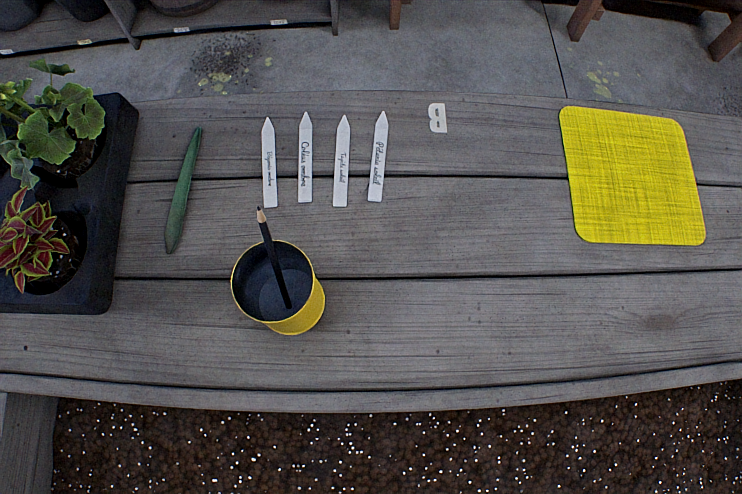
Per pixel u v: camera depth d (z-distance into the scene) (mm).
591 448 558
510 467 553
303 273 517
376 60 1674
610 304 517
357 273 521
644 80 1706
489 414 568
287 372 487
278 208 540
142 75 1642
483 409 570
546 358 498
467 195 551
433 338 502
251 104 580
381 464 550
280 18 1607
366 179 553
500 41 1723
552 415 569
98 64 1660
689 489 539
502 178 561
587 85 1680
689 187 565
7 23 1542
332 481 540
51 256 418
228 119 573
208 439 542
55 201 490
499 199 551
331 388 484
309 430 556
